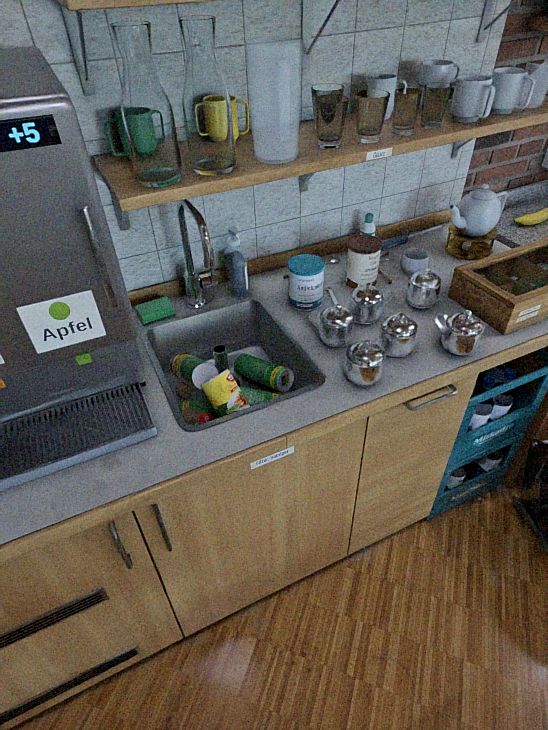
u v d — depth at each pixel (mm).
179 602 1302
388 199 1564
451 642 1513
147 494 911
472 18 1320
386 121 1247
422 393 1127
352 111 1326
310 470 1189
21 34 939
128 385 1086
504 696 1407
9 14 916
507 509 1852
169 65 1073
